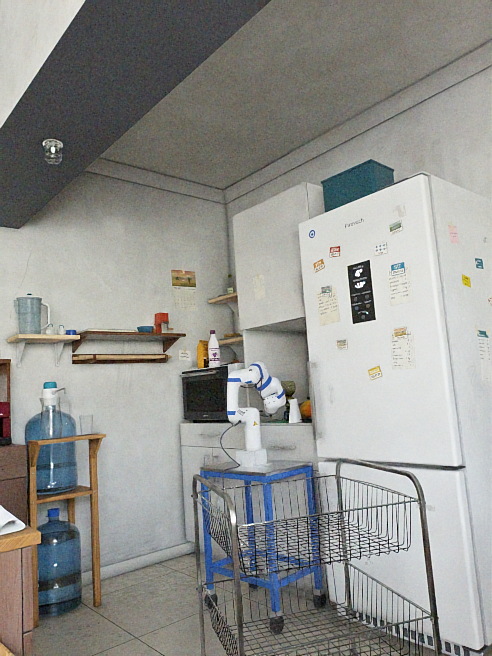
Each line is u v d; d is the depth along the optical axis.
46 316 3.052
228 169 3.658
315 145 3.330
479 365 2.089
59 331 2.989
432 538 1.926
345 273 2.279
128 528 3.192
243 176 3.794
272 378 2.750
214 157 3.459
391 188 2.112
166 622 2.395
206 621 2.377
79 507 3.016
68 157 2.188
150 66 1.628
